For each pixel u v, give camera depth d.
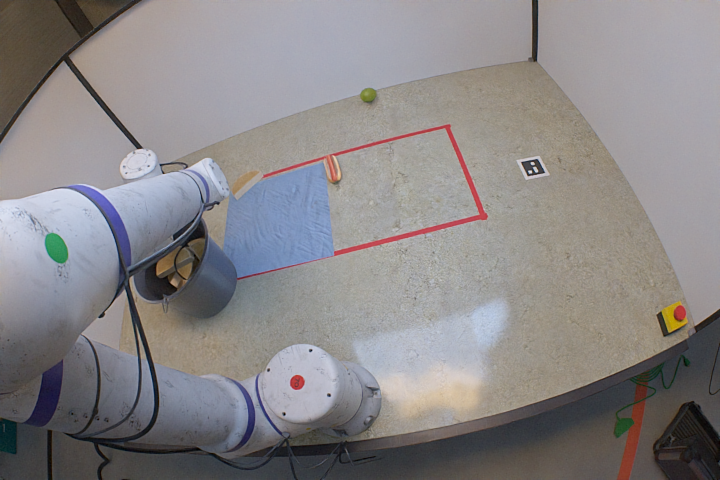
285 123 1.503
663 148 0.701
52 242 0.177
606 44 0.790
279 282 1.095
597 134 1.060
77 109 1.085
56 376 0.248
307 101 1.475
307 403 0.605
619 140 0.925
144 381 0.384
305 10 1.113
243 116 1.488
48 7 0.966
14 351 0.141
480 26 1.215
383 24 1.199
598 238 0.888
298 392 0.620
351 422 0.754
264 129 1.524
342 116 1.424
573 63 1.042
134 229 0.331
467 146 1.179
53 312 0.167
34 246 0.160
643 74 0.676
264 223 1.233
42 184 0.893
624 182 0.945
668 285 0.747
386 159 1.238
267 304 1.066
